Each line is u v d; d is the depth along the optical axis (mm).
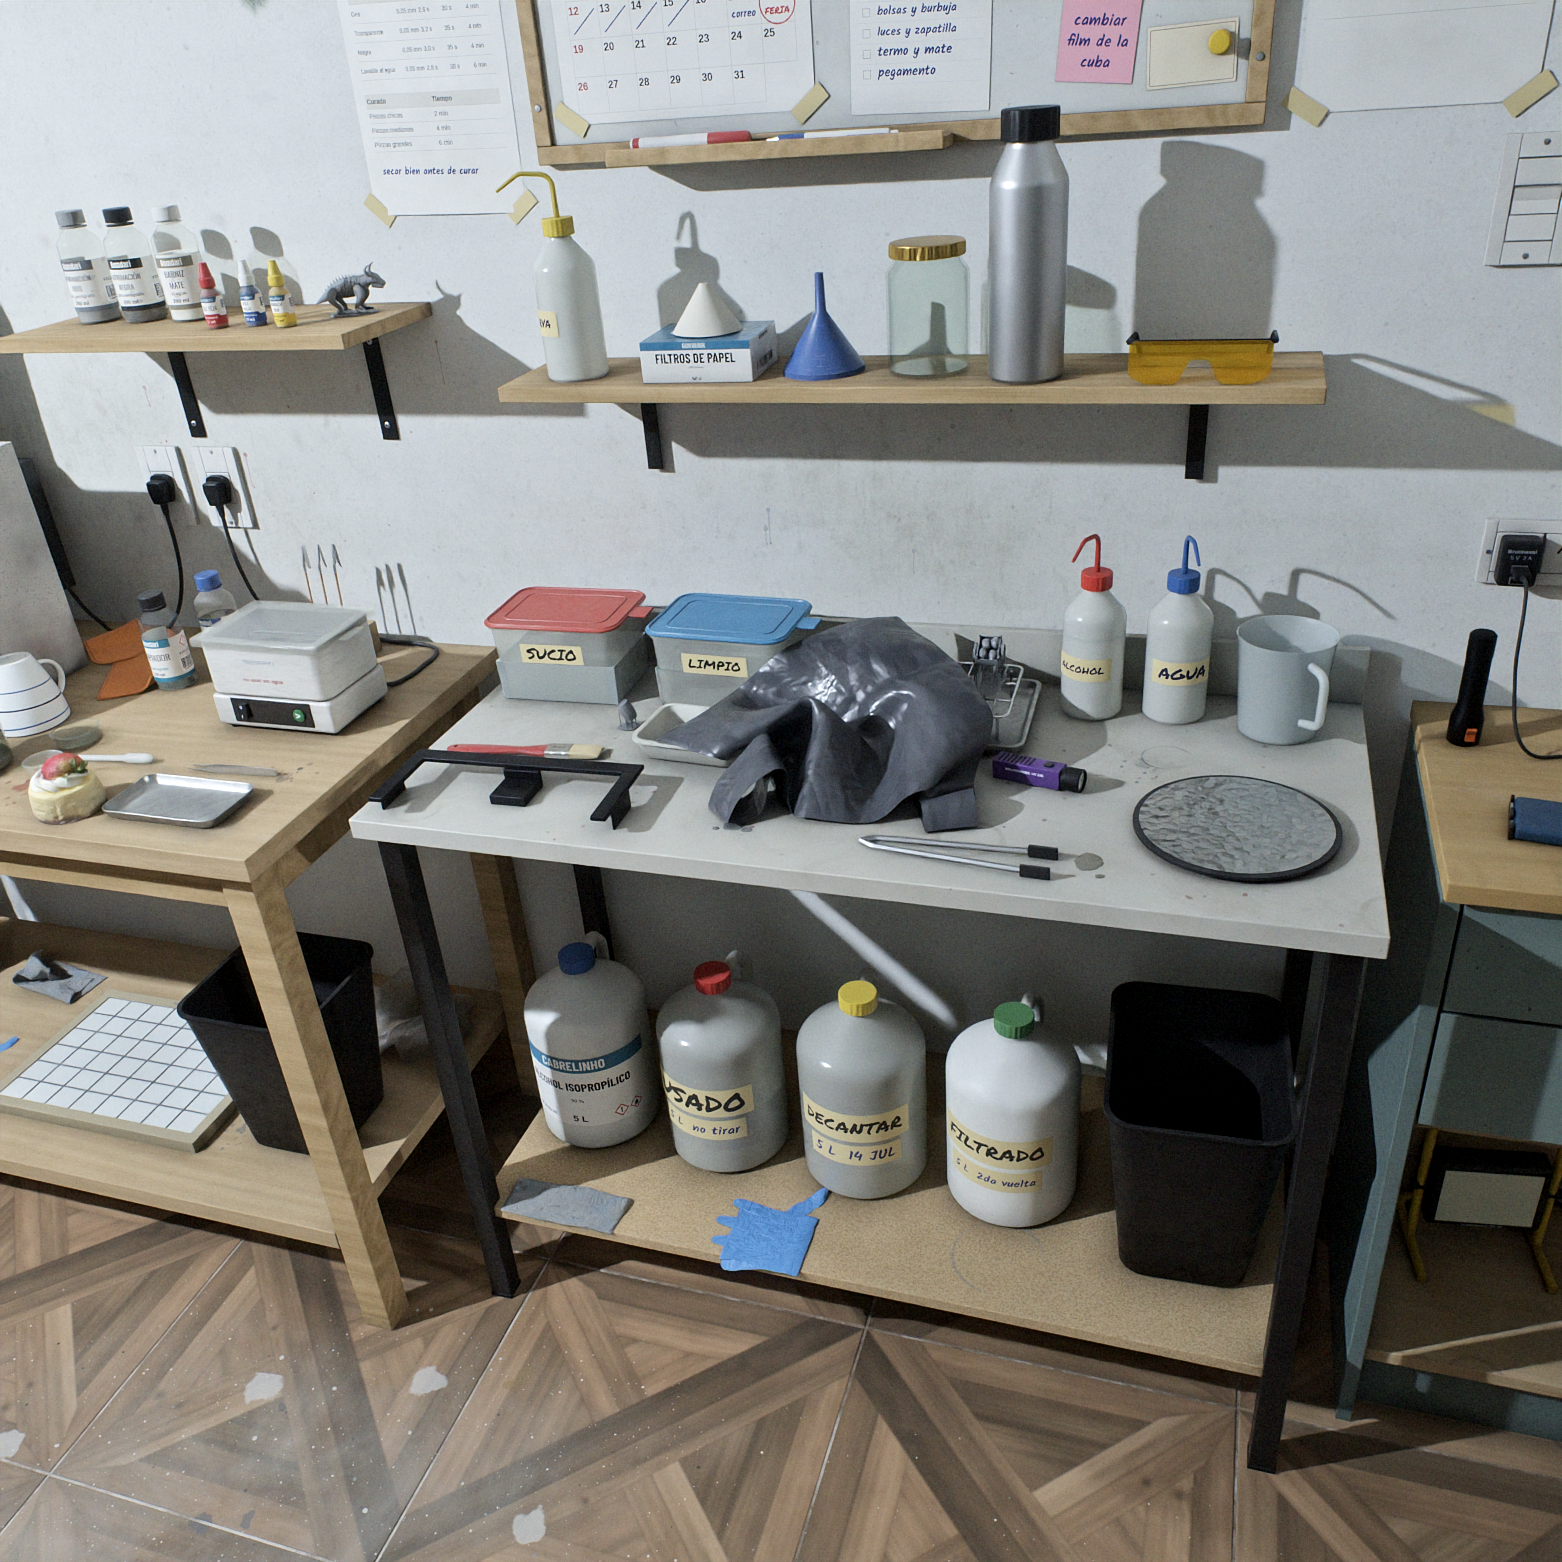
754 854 1387
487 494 1831
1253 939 1231
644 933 2137
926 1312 1836
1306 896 1250
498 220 1637
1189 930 1247
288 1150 1942
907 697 1507
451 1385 1792
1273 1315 1477
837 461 1654
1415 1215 1710
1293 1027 1786
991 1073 1650
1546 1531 1517
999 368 1392
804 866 1360
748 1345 1812
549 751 1603
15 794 1633
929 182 1466
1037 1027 1694
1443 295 1368
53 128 1763
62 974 2376
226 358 1854
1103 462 1555
